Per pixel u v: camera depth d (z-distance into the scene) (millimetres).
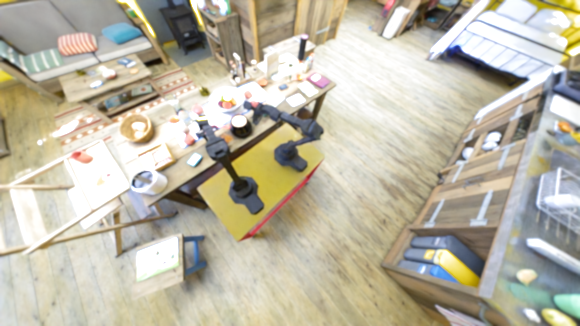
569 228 896
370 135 2261
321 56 3152
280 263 1452
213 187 1020
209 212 1620
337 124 2318
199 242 1487
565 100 1492
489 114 2223
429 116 2536
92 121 2040
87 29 2194
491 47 2801
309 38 2961
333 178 1900
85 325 1172
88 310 1212
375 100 2630
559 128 1299
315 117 1970
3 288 1233
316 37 3074
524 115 1631
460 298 889
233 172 784
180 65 2708
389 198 1827
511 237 853
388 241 1606
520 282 753
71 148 1836
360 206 1759
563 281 766
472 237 1152
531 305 711
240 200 984
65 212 1524
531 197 978
